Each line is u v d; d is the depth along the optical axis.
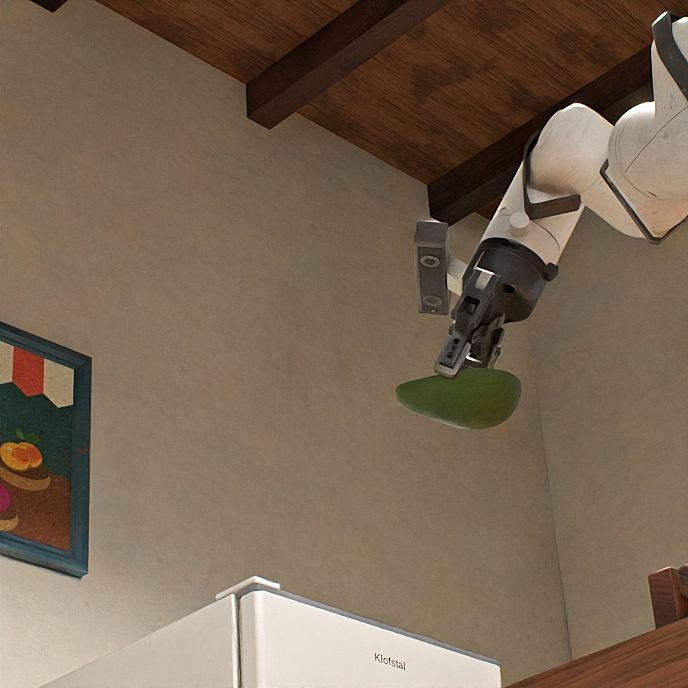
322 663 2.986
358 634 3.081
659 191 1.487
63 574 3.546
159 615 3.686
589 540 4.744
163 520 3.806
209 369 4.109
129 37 4.397
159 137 4.322
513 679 4.455
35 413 3.642
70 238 3.954
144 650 3.119
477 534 4.594
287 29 4.490
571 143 1.649
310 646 2.982
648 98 4.640
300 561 4.065
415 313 4.800
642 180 1.494
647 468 4.679
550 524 4.853
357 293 4.647
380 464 4.423
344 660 3.028
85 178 4.070
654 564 4.560
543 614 4.660
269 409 4.204
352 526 4.248
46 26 4.189
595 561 4.706
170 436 3.926
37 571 3.502
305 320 4.442
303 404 4.302
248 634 2.927
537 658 4.563
